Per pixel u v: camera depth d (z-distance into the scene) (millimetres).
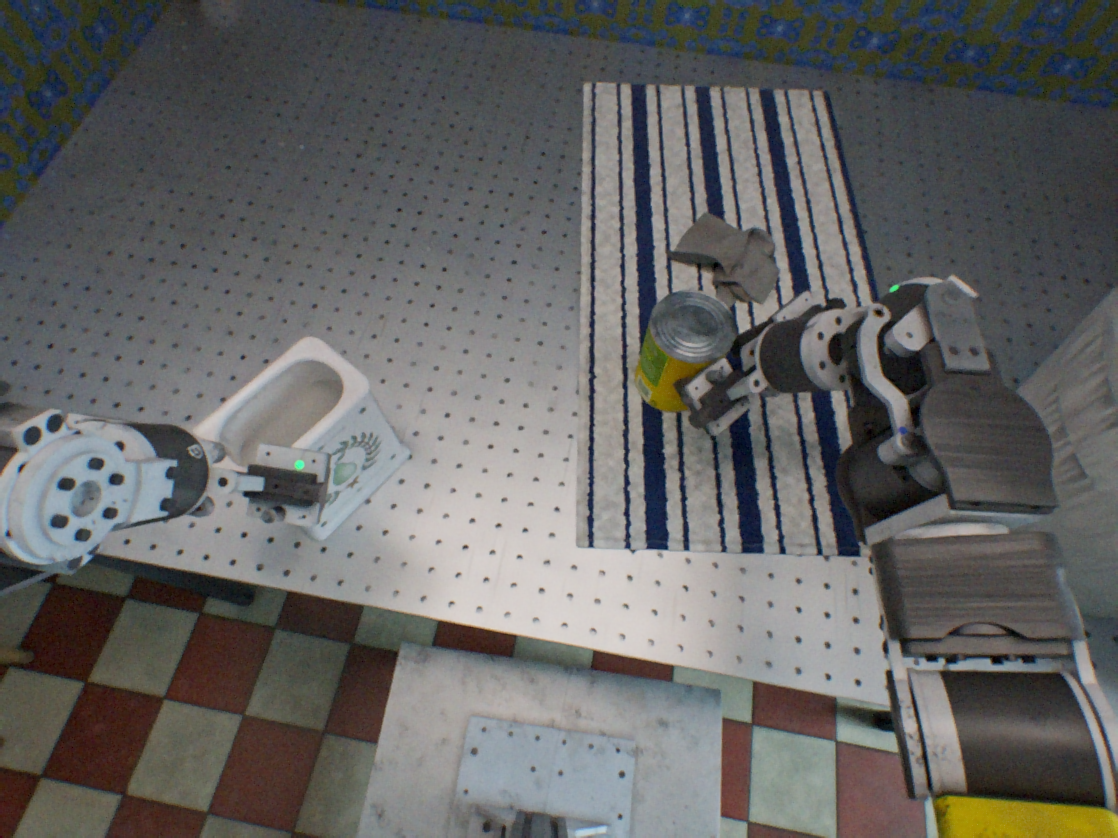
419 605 519
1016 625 266
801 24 786
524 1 823
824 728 1212
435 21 863
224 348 624
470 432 589
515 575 531
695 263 679
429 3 849
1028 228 718
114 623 1269
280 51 828
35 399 595
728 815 1145
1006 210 729
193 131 758
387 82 805
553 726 783
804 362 405
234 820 1125
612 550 543
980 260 695
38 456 229
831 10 765
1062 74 784
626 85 806
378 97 792
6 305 641
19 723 1186
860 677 502
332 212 706
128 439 294
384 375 614
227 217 699
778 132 773
